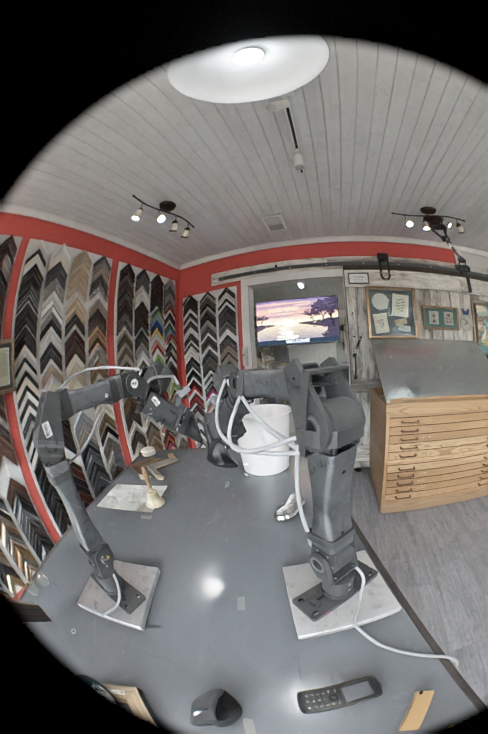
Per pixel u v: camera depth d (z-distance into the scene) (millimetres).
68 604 156
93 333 1379
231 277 2541
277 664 212
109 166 512
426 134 594
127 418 1841
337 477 331
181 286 2668
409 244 2273
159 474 941
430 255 2262
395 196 1434
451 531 1434
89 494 1225
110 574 276
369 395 2607
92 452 1357
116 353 1711
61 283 919
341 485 345
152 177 851
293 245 2440
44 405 221
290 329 2426
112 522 562
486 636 434
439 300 2315
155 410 516
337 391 365
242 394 473
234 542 581
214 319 2666
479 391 1615
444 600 836
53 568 230
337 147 892
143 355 2088
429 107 336
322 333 2397
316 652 242
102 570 261
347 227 2121
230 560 506
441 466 1709
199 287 2647
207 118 486
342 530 359
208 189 1228
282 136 774
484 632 469
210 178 1095
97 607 203
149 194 1029
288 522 681
